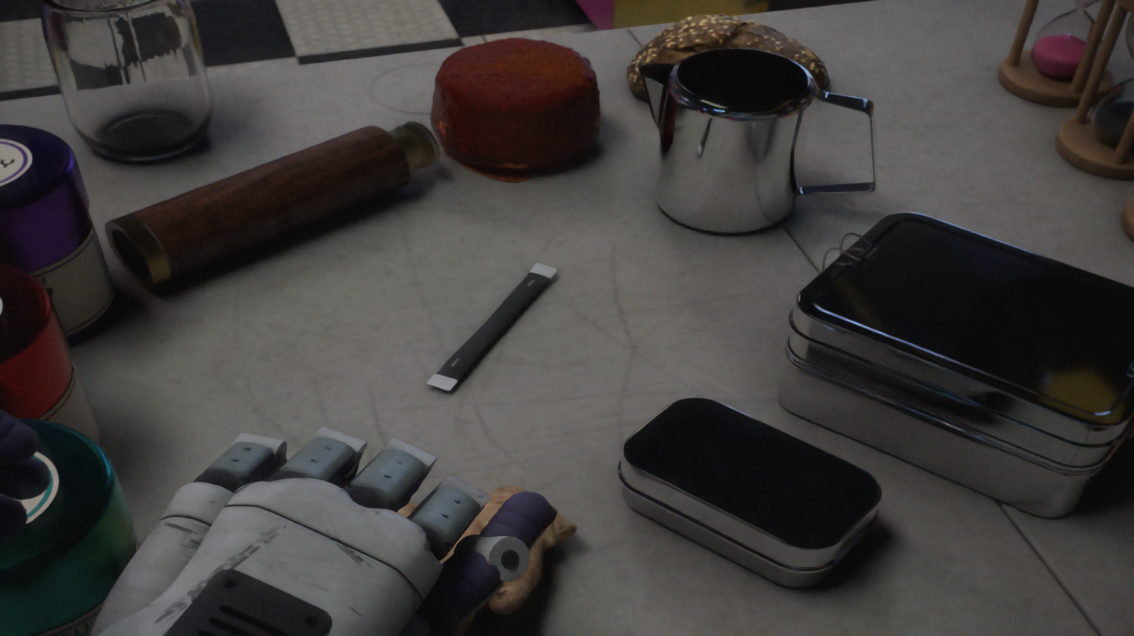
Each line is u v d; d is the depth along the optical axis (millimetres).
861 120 848
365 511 401
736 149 703
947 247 633
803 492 561
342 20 2698
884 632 551
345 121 836
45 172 614
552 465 618
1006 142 833
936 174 804
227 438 627
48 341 540
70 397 570
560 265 730
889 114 854
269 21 2690
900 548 585
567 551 580
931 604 562
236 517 390
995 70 900
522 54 790
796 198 759
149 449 621
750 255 740
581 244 745
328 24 2685
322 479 415
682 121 705
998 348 580
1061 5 975
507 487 587
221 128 827
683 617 555
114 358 667
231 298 704
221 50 2599
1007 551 585
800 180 796
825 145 825
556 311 701
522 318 696
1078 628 554
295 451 622
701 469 570
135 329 684
